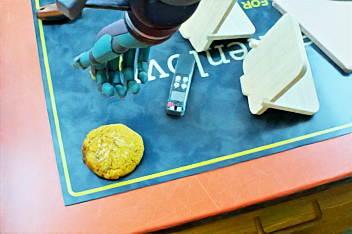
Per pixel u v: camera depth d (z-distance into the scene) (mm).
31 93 781
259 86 743
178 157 728
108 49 614
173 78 777
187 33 814
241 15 831
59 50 816
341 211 955
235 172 719
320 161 725
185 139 741
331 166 721
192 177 716
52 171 721
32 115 763
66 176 715
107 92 668
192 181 713
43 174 719
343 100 770
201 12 783
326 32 815
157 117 758
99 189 706
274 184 710
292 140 739
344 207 934
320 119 755
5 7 864
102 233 679
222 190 707
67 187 708
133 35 570
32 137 746
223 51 813
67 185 709
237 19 819
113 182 711
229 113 761
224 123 753
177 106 754
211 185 710
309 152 732
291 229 799
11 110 767
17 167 724
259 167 722
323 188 731
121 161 707
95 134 728
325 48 801
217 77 790
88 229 681
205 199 701
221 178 715
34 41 827
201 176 716
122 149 714
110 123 754
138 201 700
